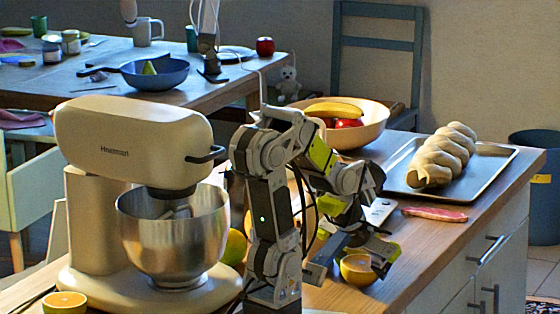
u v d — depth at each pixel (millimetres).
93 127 2078
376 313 2083
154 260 2045
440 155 2651
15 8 5910
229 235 2267
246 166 1845
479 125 4916
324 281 2216
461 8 4800
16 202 3518
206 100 4120
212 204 2186
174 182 2019
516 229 2881
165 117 2035
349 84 5147
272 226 1910
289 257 1924
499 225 2746
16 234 3573
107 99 2155
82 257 2197
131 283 2146
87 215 2161
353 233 2087
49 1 5795
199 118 2045
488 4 4741
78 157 2121
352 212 2046
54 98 4149
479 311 2694
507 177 2725
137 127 2022
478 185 2676
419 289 2234
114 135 2053
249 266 1946
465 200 2546
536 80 4741
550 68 4699
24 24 5914
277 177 1879
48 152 3659
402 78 5018
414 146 2948
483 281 2691
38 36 5014
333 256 2053
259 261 1929
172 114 2051
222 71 4394
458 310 2557
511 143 4600
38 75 4420
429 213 2499
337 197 2050
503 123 4863
